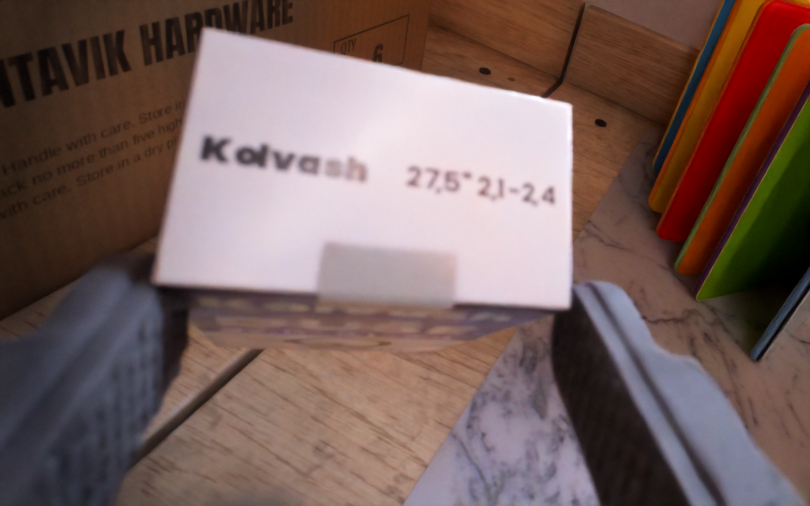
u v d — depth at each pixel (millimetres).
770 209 391
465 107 110
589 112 604
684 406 83
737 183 400
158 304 85
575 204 477
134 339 77
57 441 59
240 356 300
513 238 107
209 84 93
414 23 481
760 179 365
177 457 256
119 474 77
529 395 328
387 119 104
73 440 63
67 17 246
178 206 87
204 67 93
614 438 87
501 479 287
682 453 75
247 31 332
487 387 324
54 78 252
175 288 85
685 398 84
